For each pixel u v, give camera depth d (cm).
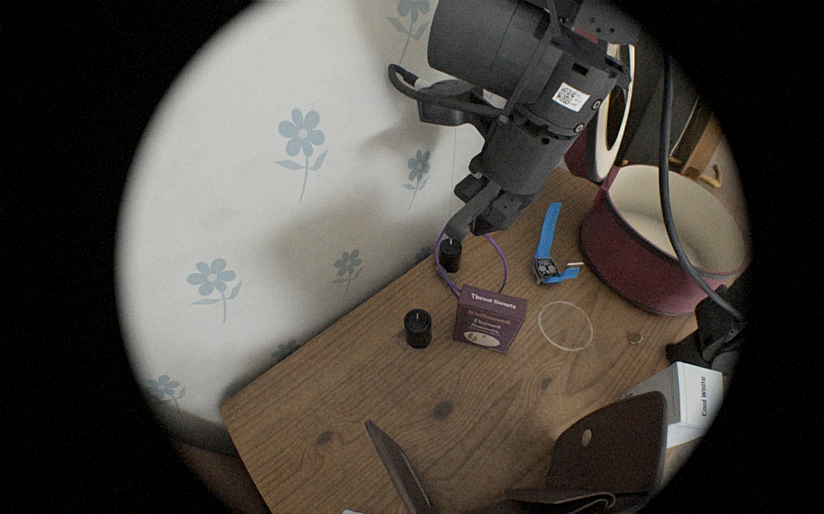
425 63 27.2
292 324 36.4
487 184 24.0
